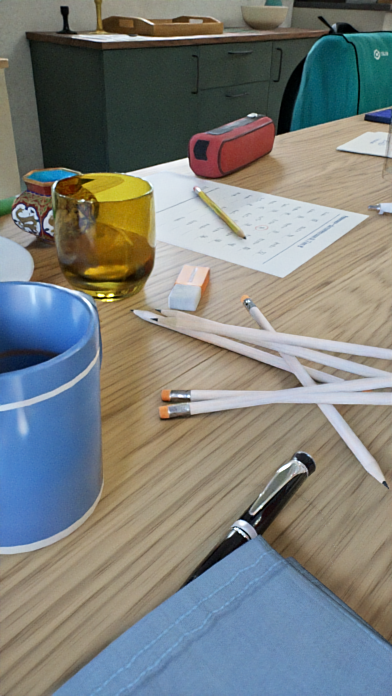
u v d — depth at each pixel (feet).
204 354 1.280
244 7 9.507
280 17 9.505
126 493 0.918
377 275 1.677
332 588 0.783
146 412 1.096
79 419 0.747
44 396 0.678
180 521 0.873
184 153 8.392
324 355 1.185
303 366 1.208
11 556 0.812
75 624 0.729
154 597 0.763
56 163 8.125
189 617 0.694
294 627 0.702
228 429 1.061
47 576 0.786
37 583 0.776
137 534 0.850
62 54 7.186
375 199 2.313
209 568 0.756
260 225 2.014
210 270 1.673
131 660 0.647
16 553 0.816
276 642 0.685
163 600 0.760
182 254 1.769
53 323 0.866
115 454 0.994
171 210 2.123
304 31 9.633
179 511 0.889
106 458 0.985
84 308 0.792
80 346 0.700
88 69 6.981
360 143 3.127
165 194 2.289
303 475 0.920
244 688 0.641
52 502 0.775
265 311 1.464
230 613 0.708
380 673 0.660
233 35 8.281
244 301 1.384
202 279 1.528
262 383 1.190
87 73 7.019
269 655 0.672
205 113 8.421
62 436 0.730
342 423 1.041
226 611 0.709
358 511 0.902
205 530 0.860
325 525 0.875
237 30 9.179
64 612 0.742
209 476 0.956
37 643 0.707
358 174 2.634
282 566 0.773
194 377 1.201
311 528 0.870
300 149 3.034
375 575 0.804
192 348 1.300
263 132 2.709
